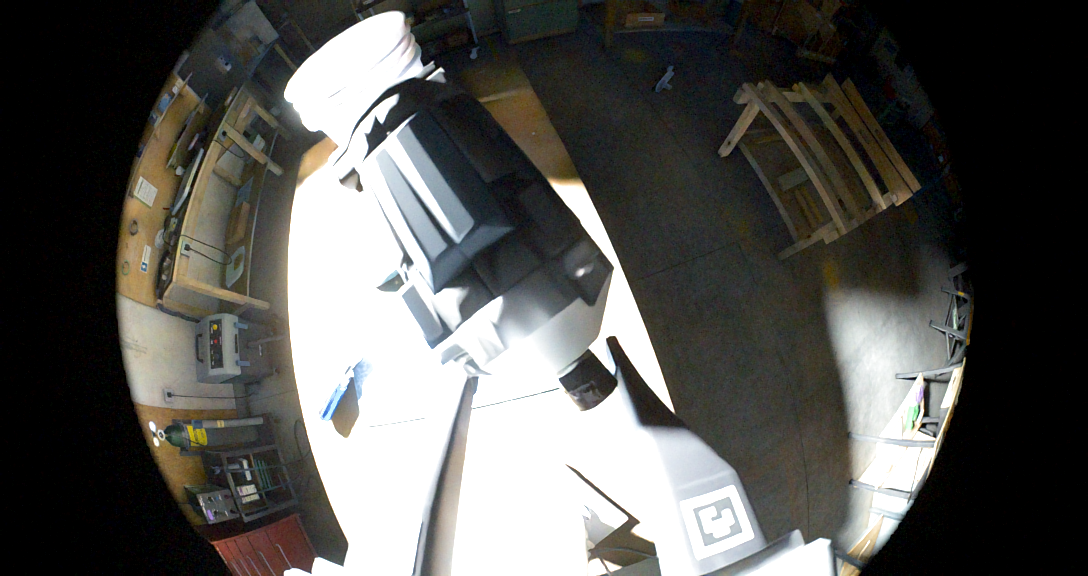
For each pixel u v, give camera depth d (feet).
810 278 4.269
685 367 4.131
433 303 0.238
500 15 5.777
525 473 1.620
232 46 3.409
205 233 4.099
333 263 2.123
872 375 3.515
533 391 1.746
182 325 2.979
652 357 1.755
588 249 0.223
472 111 0.267
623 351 0.326
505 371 0.245
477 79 2.566
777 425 3.667
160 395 1.718
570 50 6.280
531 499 1.522
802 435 3.524
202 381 2.804
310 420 1.776
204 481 1.978
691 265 4.543
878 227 4.353
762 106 3.197
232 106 3.699
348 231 2.191
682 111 5.457
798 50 6.062
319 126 1.374
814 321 4.051
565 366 0.262
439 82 0.239
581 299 0.225
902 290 3.829
